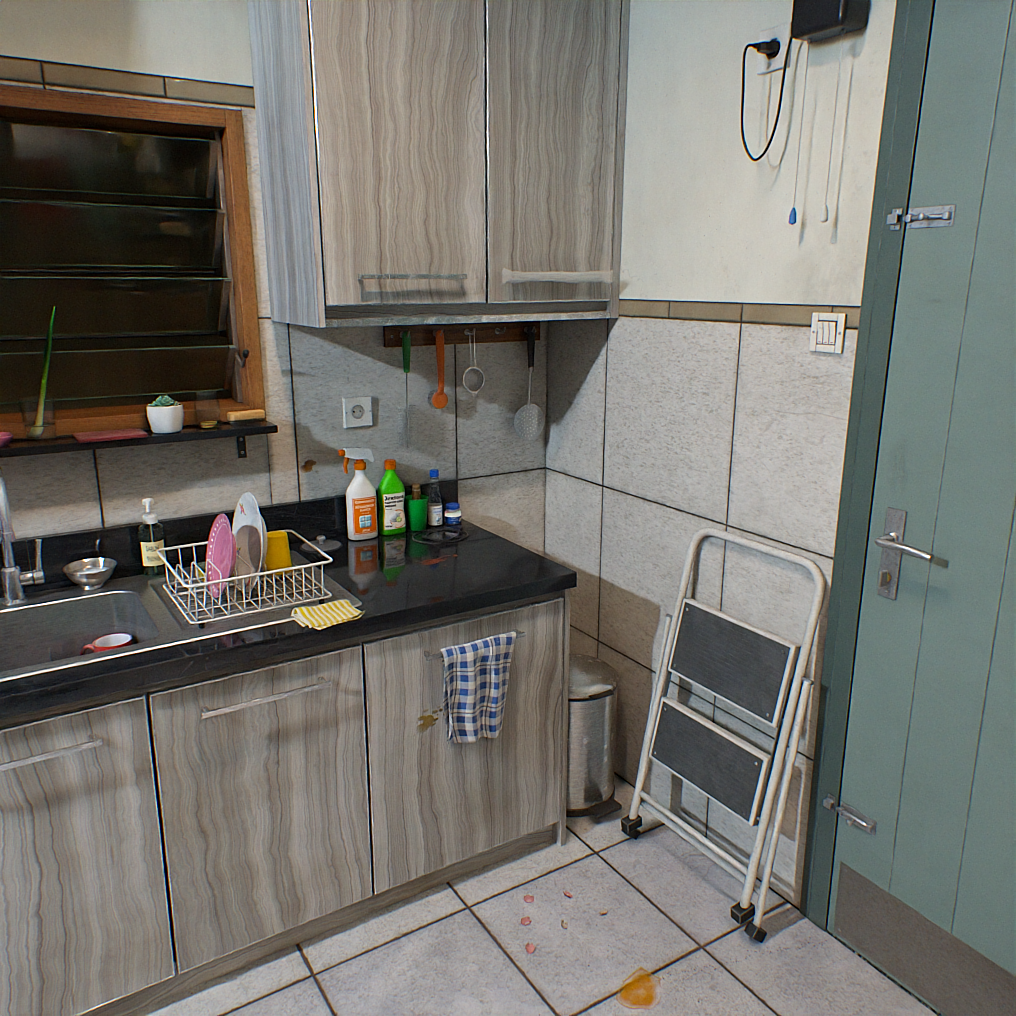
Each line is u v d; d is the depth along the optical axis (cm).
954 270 162.1
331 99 190.2
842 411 187.2
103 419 212.0
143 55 200.6
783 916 216.4
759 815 205.8
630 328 241.1
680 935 210.0
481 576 216.8
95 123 208.5
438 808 215.8
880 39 169.3
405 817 211.1
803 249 190.0
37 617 198.7
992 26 151.5
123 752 171.4
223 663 175.9
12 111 194.8
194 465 226.4
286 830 194.5
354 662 194.1
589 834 246.9
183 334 239.5
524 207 220.9
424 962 201.8
